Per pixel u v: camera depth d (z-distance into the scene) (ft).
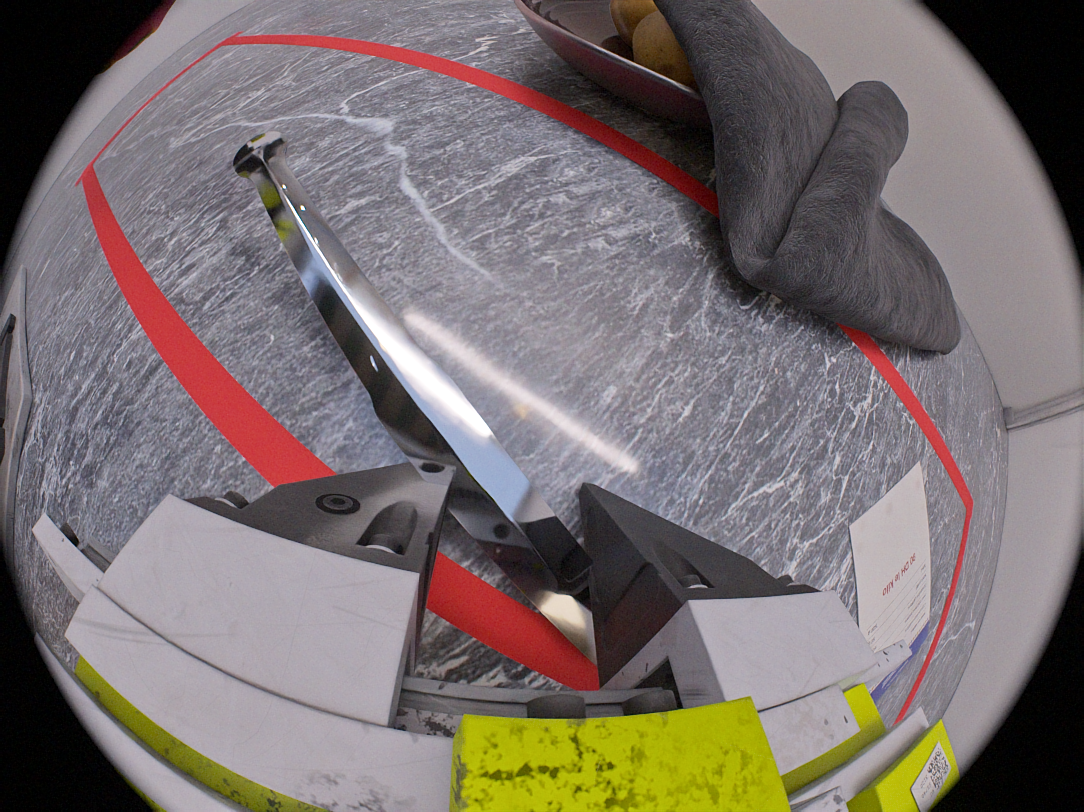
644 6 0.443
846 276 0.403
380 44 0.528
